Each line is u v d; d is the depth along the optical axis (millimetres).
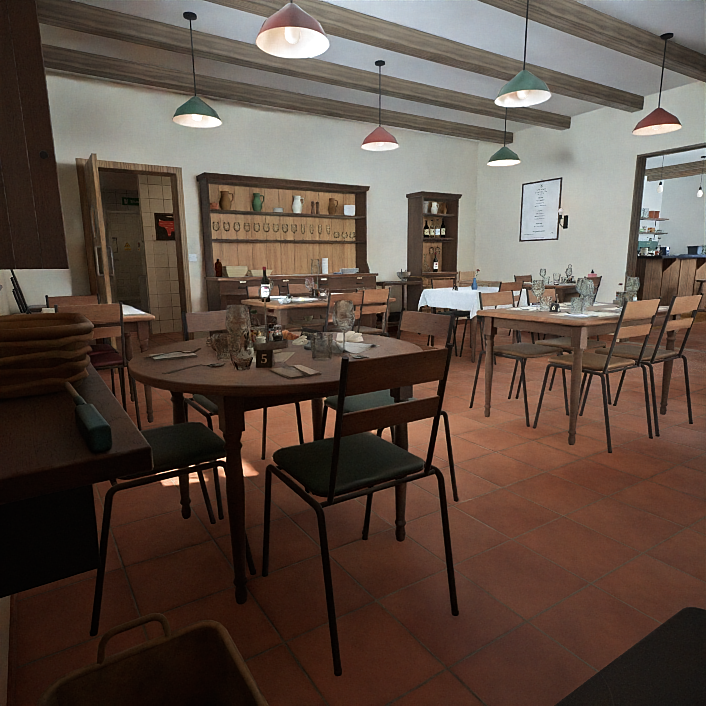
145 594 1692
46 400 762
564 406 3761
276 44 2728
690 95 5616
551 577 1754
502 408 3728
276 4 3507
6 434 613
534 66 4946
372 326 6954
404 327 2439
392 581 1740
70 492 565
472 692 1296
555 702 1267
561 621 1544
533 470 2634
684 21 4128
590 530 2053
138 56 4648
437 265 7798
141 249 14930
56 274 5271
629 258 6344
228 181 5810
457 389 4286
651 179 10837
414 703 1266
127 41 3986
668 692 418
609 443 2855
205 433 1844
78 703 1044
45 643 1486
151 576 1788
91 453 547
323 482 1426
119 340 7246
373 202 7246
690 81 5538
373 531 2060
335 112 5946
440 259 8069
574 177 6846
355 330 4518
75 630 1535
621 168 6315
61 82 5054
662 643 470
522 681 1329
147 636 1504
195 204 5917
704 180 10642
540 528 2070
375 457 1601
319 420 2460
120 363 3250
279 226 6495
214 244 6079
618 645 1449
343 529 2078
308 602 1639
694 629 488
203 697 1186
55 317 976
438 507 2252
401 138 7341
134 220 15077
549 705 1258
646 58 4475
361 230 6998
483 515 2178
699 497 2327
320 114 5984
